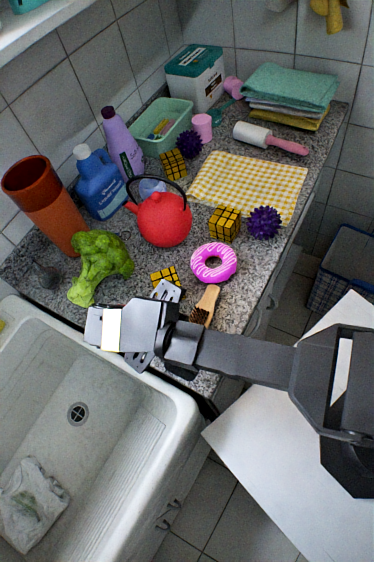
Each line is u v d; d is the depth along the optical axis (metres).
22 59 0.598
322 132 0.869
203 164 0.873
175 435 0.557
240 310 0.651
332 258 1.477
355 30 0.740
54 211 0.650
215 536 1.141
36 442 0.882
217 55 0.917
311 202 1.326
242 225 0.757
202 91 0.938
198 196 0.814
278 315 1.539
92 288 0.691
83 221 0.753
